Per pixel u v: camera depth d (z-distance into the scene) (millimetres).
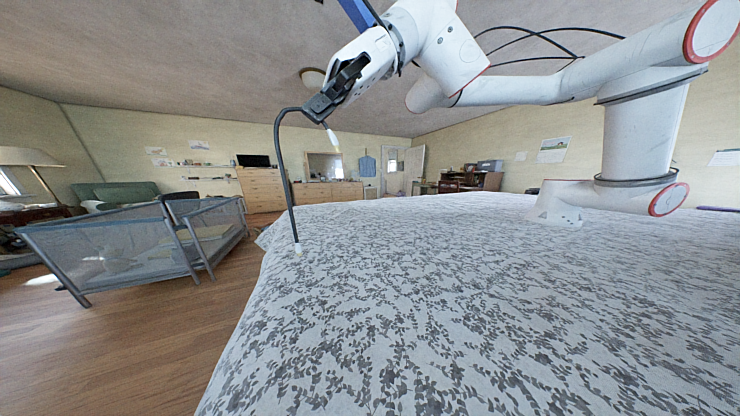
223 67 1572
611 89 338
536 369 155
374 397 135
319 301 243
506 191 2766
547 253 377
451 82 289
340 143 3980
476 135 3071
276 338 189
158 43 1282
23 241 819
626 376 148
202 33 1195
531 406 130
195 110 2599
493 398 134
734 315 211
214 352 729
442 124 3446
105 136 2534
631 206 410
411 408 127
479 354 169
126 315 927
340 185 3802
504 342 181
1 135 1792
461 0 982
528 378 149
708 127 1355
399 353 167
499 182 2766
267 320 213
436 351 170
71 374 652
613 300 232
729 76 1265
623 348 171
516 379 148
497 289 266
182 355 718
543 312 217
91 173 2513
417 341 181
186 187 3099
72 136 2369
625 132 360
